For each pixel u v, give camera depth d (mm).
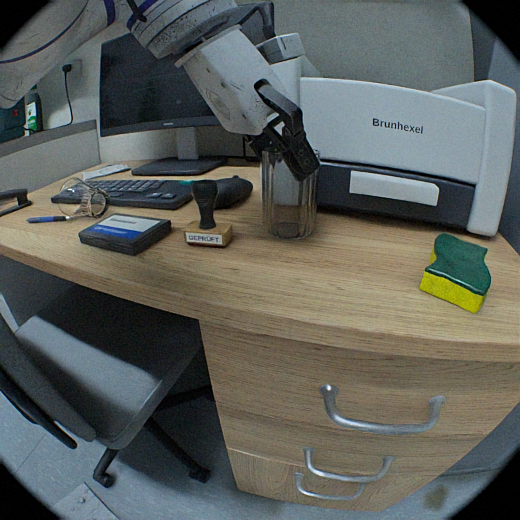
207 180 298
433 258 267
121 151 948
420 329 198
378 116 321
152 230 332
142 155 930
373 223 385
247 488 567
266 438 373
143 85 617
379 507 465
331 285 257
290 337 230
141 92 627
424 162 327
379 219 398
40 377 244
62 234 375
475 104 284
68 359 476
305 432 335
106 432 363
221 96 235
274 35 226
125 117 670
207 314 247
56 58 150
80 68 809
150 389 456
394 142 330
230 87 213
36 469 539
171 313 636
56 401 263
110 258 306
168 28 177
